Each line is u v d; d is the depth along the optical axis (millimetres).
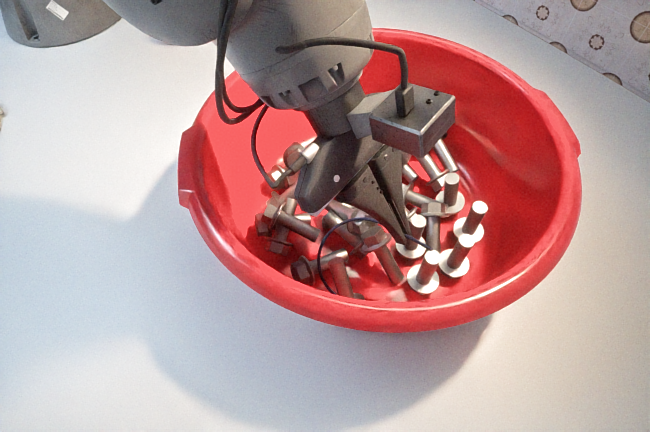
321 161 308
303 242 489
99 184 547
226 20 197
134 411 388
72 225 510
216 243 335
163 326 436
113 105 638
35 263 480
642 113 621
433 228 462
